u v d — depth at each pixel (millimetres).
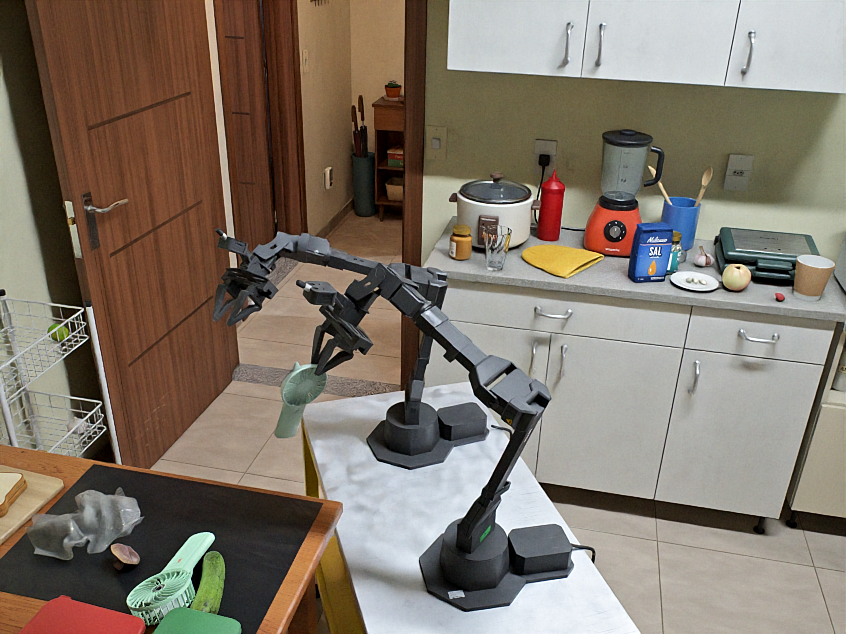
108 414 2335
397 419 1856
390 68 5127
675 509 2737
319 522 1522
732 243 2408
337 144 5094
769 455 2457
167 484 1613
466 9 2262
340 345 1376
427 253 2970
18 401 2393
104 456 2870
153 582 1373
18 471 1619
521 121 2675
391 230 5190
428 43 2629
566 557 1518
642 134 2452
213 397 3268
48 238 2438
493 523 1512
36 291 2413
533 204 2524
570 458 2625
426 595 1476
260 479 2833
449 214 2881
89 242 2350
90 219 2335
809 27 2092
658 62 2212
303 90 4395
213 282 3134
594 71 2260
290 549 1454
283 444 3026
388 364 3599
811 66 2132
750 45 2106
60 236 2494
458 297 2452
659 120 2575
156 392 2830
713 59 2178
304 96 4421
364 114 5301
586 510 2722
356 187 5322
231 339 3461
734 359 2341
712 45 2163
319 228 4944
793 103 2465
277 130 4376
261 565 1416
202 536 1439
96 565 1406
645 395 2459
